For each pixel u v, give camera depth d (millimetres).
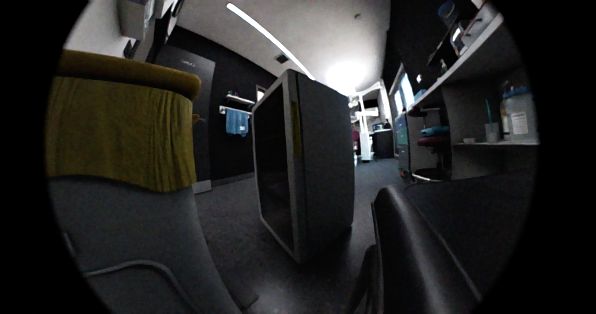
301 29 1578
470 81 213
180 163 75
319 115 469
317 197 434
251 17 1238
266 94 551
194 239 74
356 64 2515
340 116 569
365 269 95
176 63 959
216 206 949
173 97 69
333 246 469
